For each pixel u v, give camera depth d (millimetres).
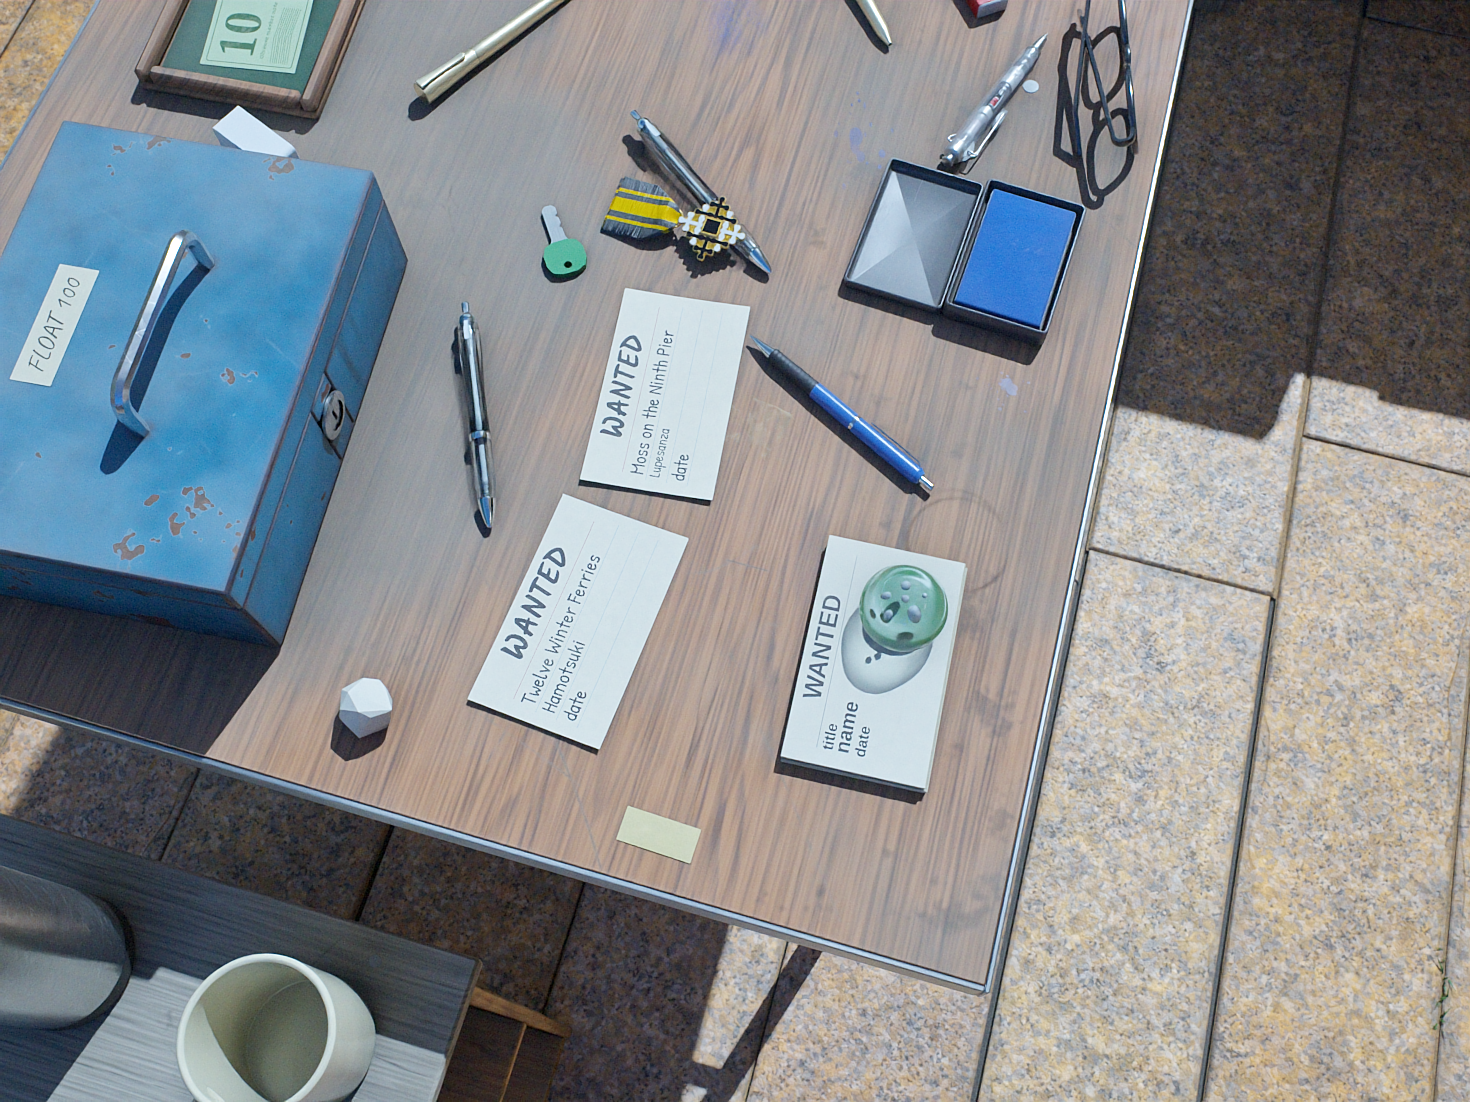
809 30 898
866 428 778
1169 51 891
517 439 786
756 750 718
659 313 815
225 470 681
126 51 891
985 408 794
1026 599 750
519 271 829
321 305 717
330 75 877
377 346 801
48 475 680
